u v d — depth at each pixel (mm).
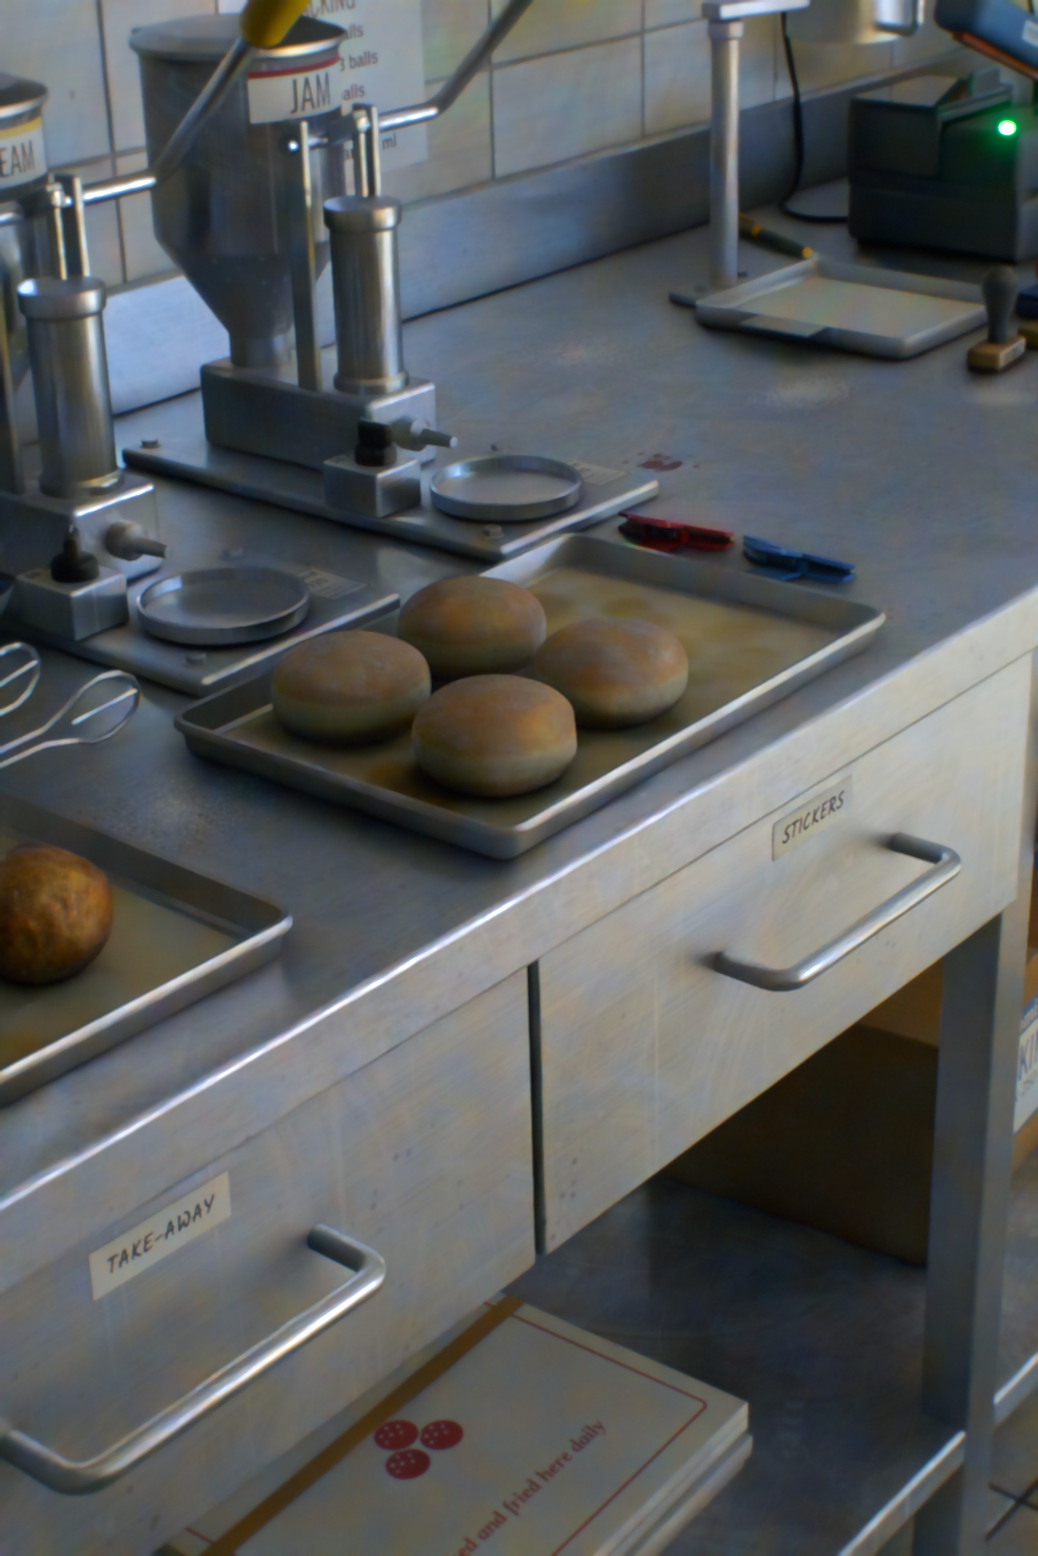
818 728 1261
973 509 1532
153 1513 1045
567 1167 1226
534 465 1568
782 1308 1887
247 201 1528
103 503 1390
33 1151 924
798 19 1957
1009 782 1498
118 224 1739
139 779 1212
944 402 1731
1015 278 1779
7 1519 975
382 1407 1709
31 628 1370
